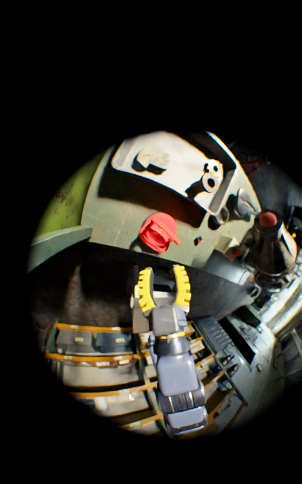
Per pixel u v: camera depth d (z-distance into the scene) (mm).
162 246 284
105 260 628
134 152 76
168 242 276
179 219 266
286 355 2225
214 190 170
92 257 551
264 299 5282
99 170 74
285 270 243
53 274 380
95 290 719
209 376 1233
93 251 531
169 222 237
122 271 764
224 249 360
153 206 209
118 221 193
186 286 133
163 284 800
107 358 668
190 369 70
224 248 360
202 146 96
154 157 99
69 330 615
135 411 446
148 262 836
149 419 300
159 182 140
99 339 815
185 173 164
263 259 284
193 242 345
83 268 549
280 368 1654
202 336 1631
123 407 431
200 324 1905
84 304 721
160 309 78
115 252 636
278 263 239
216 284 1611
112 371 785
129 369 941
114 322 1096
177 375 65
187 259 385
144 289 126
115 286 813
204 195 232
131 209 189
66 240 78
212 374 1226
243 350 4599
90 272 605
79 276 559
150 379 945
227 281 1744
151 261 844
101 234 189
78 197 139
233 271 618
